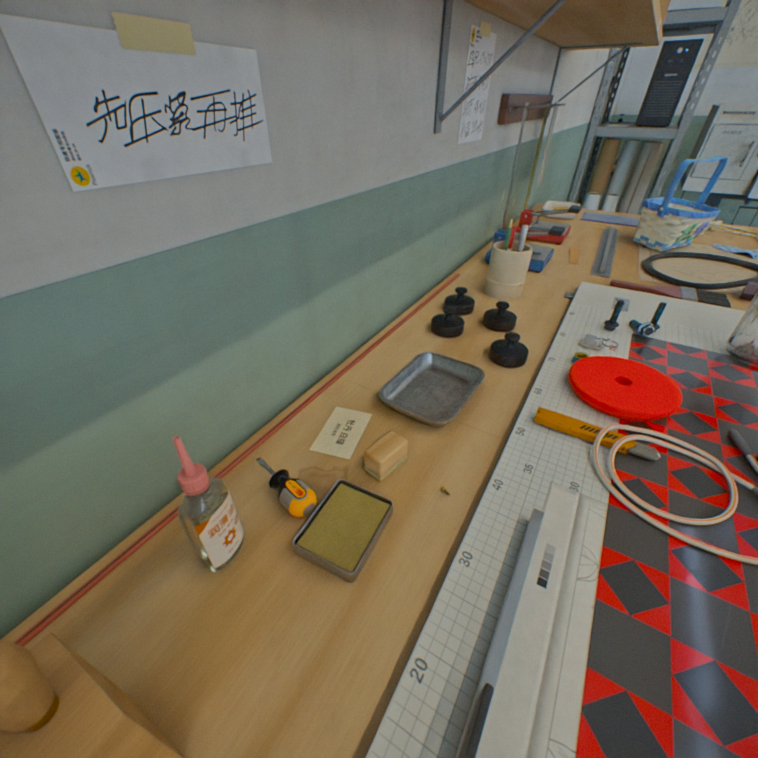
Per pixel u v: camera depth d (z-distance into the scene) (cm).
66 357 30.3
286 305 50.2
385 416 54.3
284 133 41.6
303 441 50.2
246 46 35.1
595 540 37.3
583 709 27.0
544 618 31.7
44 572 34.2
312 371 60.2
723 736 26.1
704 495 41.7
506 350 64.3
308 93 42.7
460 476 45.8
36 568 33.5
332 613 33.5
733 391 56.6
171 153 32.3
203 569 36.5
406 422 53.3
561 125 162.8
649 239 114.5
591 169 280.4
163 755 23.5
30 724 18.3
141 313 34.2
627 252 113.7
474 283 93.9
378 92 53.0
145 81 29.2
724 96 288.3
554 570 34.9
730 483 42.1
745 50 273.2
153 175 31.6
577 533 37.9
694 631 31.1
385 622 33.0
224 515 33.8
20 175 25.0
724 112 199.3
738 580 34.4
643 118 216.5
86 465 34.3
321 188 49.2
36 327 28.1
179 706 28.5
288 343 53.0
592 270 100.7
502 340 67.2
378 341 70.4
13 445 29.2
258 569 36.6
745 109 196.8
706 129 210.1
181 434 42.2
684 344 67.5
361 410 55.3
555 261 107.1
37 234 26.6
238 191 39.0
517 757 25.1
